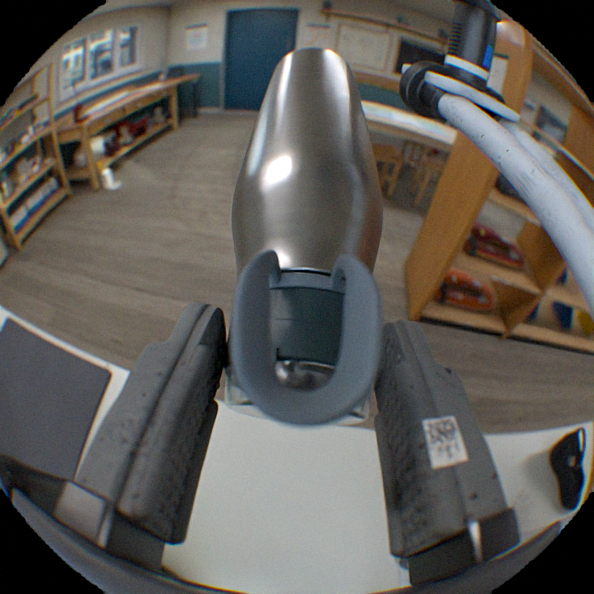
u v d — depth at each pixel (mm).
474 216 1047
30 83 1012
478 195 981
